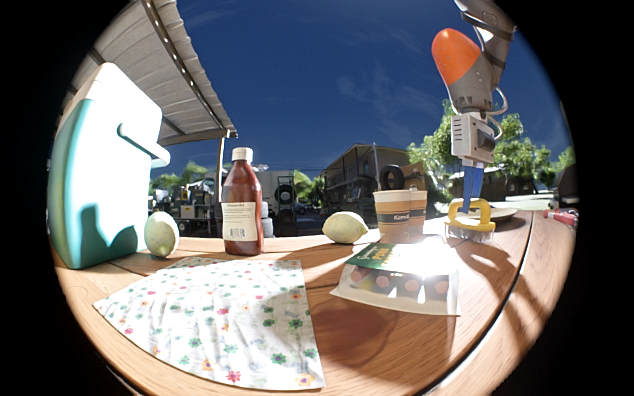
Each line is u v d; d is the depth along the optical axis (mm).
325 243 350
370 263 136
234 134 3480
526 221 154
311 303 123
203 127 2949
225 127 3178
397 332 71
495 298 50
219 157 3057
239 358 52
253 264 218
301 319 98
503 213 300
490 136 157
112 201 122
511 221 213
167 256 198
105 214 102
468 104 162
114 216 125
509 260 82
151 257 173
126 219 157
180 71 1152
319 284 162
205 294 117
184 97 1782
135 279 93
